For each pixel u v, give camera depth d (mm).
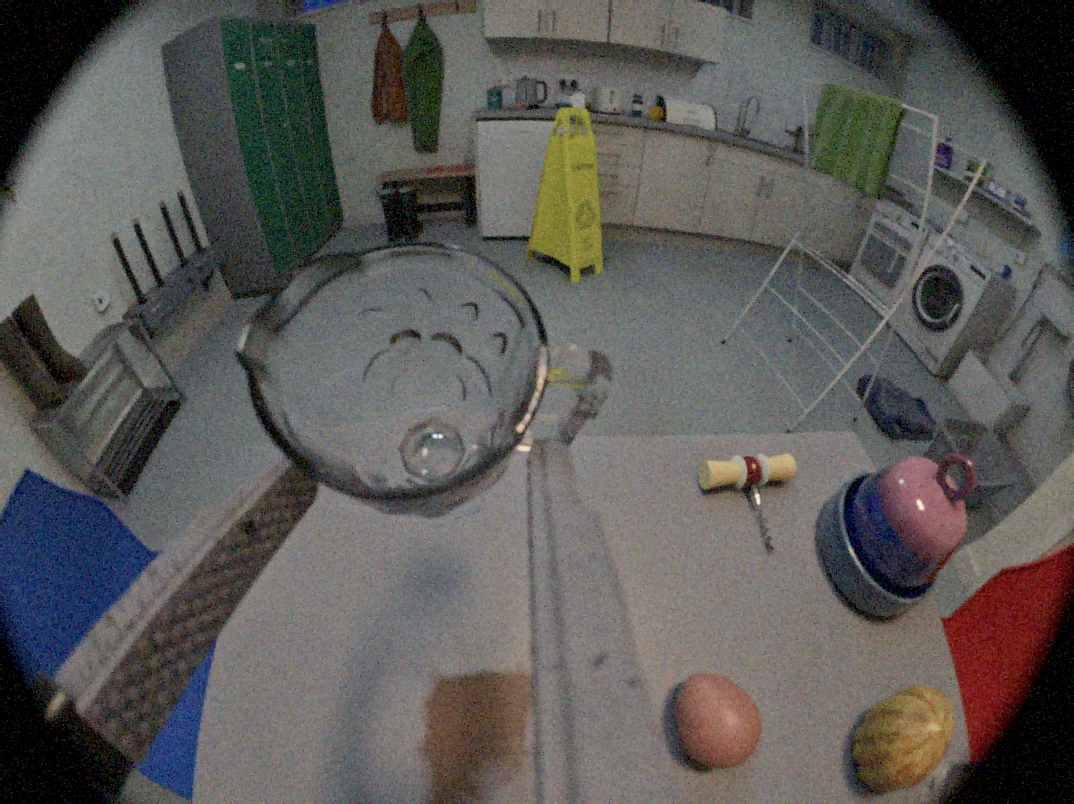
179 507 1080
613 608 52
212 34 917
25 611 190
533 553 66
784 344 1834
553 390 1536
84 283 946
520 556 327
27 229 549
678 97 2228
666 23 1630
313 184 2314
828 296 2335
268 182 1786
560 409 1465
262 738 194
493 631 280
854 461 394
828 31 1619
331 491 365
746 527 342
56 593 263
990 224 1267
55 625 239
